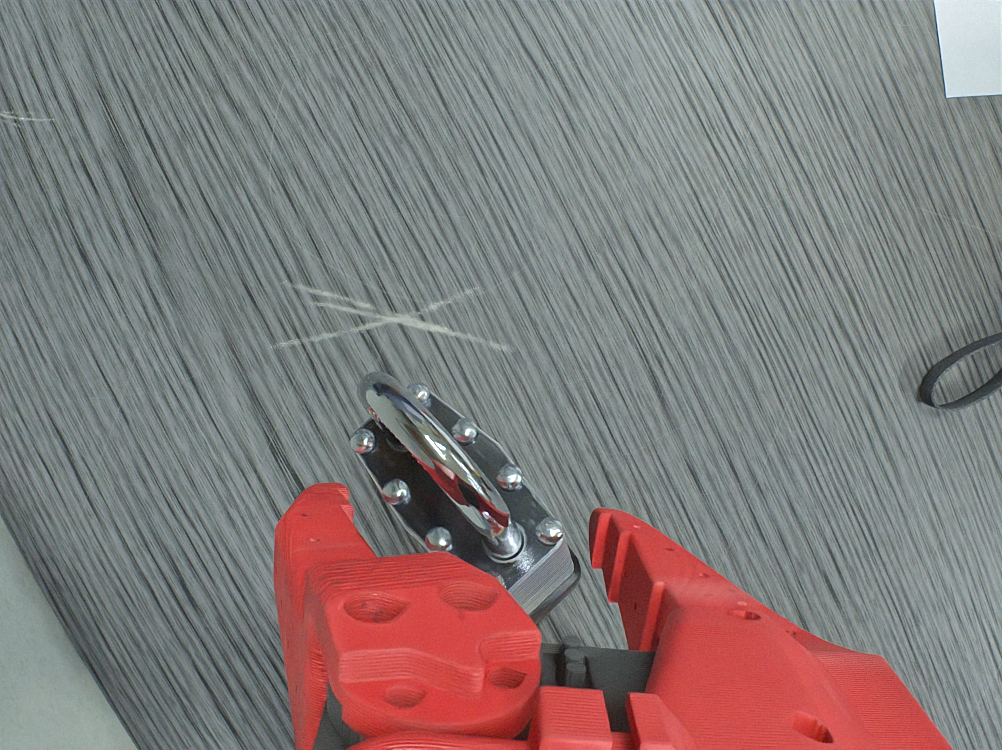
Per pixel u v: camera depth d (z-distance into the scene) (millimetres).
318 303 246
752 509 247
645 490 248
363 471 253
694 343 241
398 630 72
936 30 224
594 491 249
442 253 242
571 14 230
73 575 264
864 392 240
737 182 234
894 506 245
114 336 252
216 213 244
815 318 238
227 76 238
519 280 242
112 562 262
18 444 259
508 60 233
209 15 236
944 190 231
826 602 250
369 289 245
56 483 260
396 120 238
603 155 236
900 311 236
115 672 268
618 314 242
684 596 114
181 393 253
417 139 238
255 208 243
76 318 252
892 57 226
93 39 239
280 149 241
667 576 121
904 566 247
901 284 235
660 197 236
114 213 246
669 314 241
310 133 239
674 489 248
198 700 267
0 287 252
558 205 238
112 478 258
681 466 247
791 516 247
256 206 243
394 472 137
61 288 250
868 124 230
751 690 69
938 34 224
